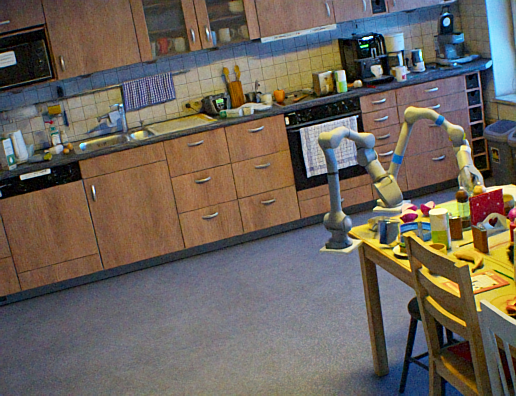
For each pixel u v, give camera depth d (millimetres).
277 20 5859
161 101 6044
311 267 5314
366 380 3781
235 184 5810
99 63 5580
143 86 5981
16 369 4574
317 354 4128
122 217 5636
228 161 5755
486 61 6260
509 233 3232
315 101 5815
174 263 5870
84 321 5104
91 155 5456
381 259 3428
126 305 5245
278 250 5743
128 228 5666
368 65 6141
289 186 5929
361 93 5895
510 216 3322
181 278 5548
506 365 2716
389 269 3367
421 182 6226
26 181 5391
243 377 4033
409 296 4597
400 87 5999
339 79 5903
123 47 5600
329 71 5938
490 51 6312
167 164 5659
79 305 5390
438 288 2692
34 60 5421
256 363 4154
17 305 5594
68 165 5445
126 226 5659
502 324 2262
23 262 5513
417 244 2758
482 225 3069
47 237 5521
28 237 5484
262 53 6229
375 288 3662
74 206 5524
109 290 5568
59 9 5418
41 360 4639
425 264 2717
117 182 5569
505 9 6255
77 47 5513
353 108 5919
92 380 4284
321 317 4548
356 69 6098
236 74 6166
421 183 6228
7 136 5462
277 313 4709
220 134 5693
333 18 5973
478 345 2568
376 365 3782
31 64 5413
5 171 5364
